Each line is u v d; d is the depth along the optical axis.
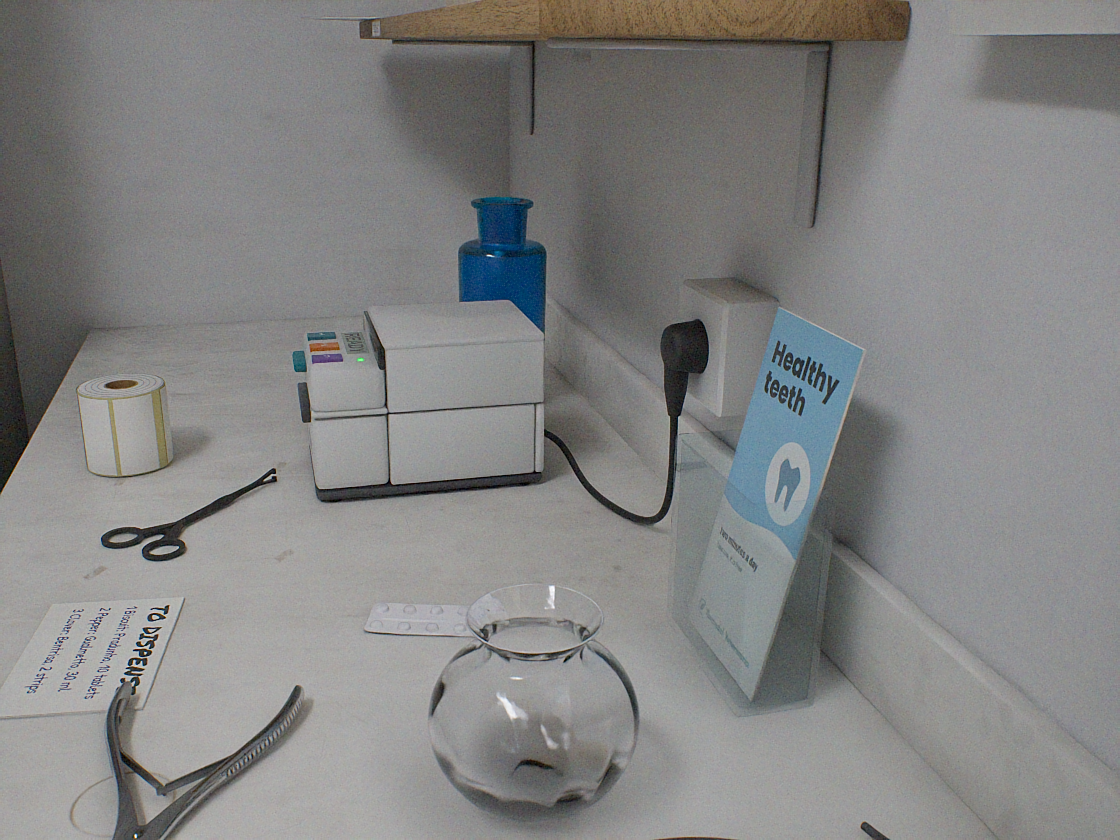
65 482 0.914
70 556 0.783
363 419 0.861
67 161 1.336
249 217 1.413
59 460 0.961
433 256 1.493
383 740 0.581
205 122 1.363
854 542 0.654
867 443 0.631
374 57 1.389
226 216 1.406
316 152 1.409
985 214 0.513
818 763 0.568
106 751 0.569
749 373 0.736
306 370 0.879
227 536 0.818
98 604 0.713
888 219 0.593
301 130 1.395
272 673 0.642
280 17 1.346
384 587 0.745
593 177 1.111
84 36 1.297
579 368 1.157
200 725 0.592
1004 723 0.502
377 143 1.425
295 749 0.573
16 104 1.302
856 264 0.629
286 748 0.574
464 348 0.863
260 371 1.229
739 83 0.762
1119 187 0.432
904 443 0.594
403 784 0.547
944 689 0.547
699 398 0.769
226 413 1.089
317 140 1.404
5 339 1.332
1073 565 0.473
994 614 0.529
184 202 1.387
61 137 1.326
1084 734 0.474
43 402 1.422
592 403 1.119
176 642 0.673
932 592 0.578
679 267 0.898
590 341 1.111
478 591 0.741
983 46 0.506
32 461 0.958
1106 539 0.453
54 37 1.289
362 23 1.293
